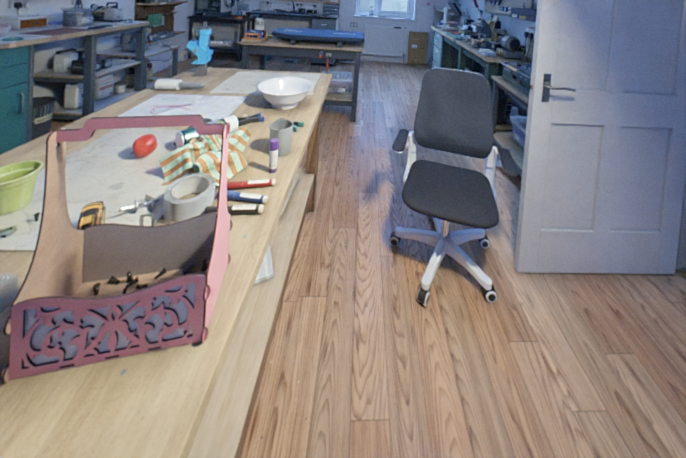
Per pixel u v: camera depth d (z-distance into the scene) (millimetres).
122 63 3064
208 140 926
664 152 1558
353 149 2577
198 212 706
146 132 1054
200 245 577
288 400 996
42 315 410
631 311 1372
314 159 1821
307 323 1227
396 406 1001
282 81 1489
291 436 918
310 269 1461
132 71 3431
